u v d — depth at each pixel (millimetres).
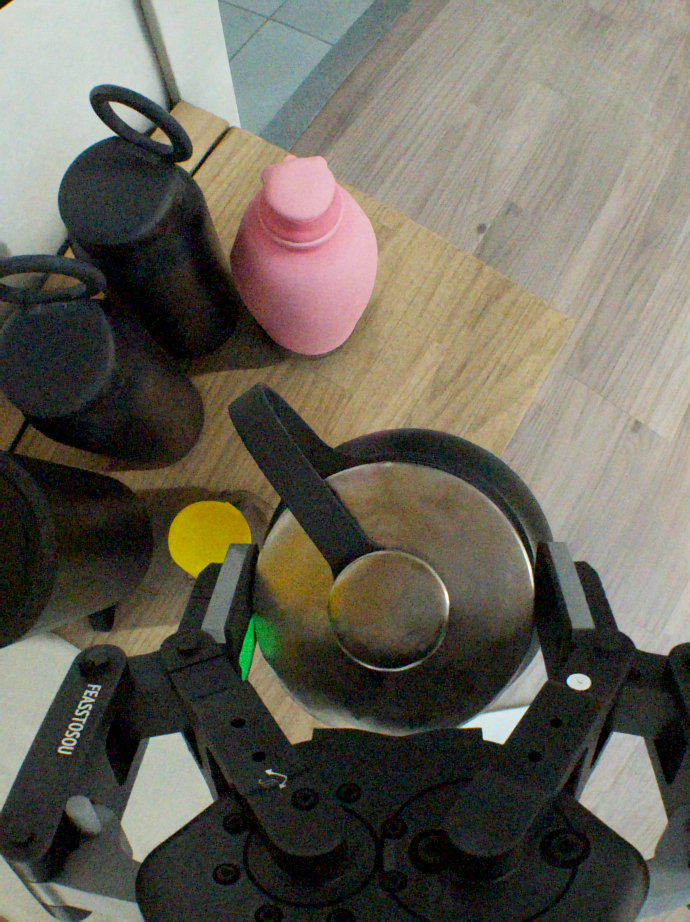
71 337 313
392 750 125
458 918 93
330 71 1018
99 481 406
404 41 1032
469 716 170
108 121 310
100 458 526
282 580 177
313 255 355
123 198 318
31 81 372
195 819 113
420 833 107
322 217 326
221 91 605
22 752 501
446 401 539
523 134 1028
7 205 443
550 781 109
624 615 987
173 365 432
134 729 149
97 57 420
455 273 546
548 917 91
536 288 1012
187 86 542
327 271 362
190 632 154
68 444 355
